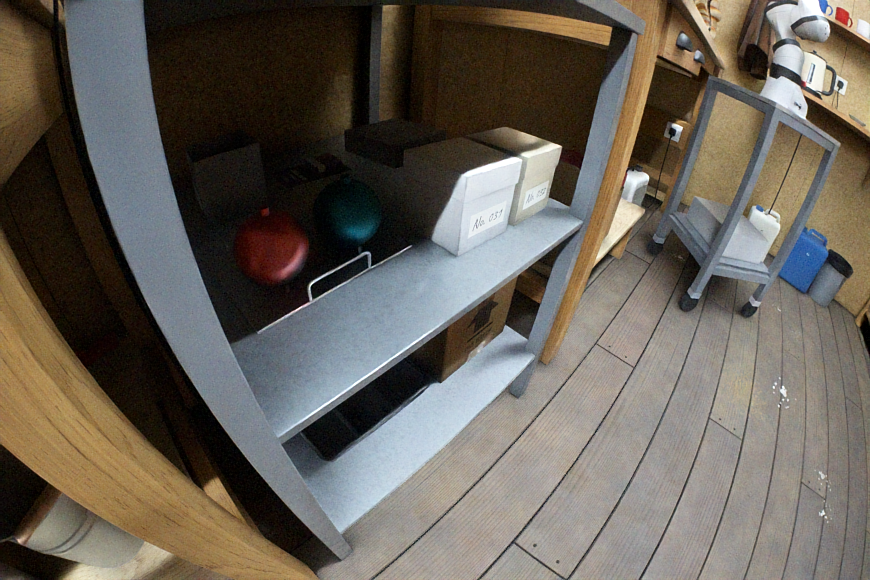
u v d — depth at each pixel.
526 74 1.176
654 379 0.924
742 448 0.738
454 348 0.649
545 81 1.286
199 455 0.450
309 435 0.578
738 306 1.217
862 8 0.540
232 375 0.191
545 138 1.517
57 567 0.223
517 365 0.737
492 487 0.690
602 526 0.622
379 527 0.610
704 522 0.599
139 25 0.074
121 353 0.520
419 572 0.548
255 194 0.484
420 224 0.469
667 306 1.175
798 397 0.859
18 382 0.077
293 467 0.285
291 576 0.383
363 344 0.333
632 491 0.677
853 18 0.622
